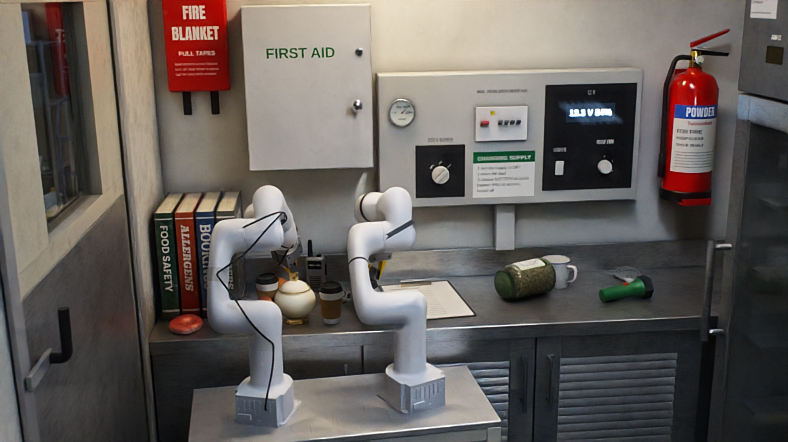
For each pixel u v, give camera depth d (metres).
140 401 2.173
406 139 2.536
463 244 2.725
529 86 2.527
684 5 2.592
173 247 2.353
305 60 2.388
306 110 2.424
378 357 2.343
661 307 2.444
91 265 1.752
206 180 2.602
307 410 2.093
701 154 2.538
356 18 2.371
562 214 2.728
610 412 2.451
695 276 2.704
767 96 2.035
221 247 2.036
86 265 1.714
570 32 2.583
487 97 2.525
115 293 1.948
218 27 2.452
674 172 2.575
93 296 1.758
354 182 2.643
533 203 2.710
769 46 2.015
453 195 2.590
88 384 1.697
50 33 6.200
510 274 2.474
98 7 1.898
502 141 2.562
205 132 2.565
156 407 2.372
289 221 2.204
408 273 2.720
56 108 6.347
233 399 2.156
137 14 2.305
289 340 2.287
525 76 2.519
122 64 2.046
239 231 2.041
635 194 2.642
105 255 1.869
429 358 2.357
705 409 2.495
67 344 1.381
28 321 1.362
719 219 2.779
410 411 2.060
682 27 2.608
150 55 2.470
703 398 2.485
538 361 2.388
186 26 2.443
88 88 1.818
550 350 2.382
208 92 2.536
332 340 2.297
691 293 2.553
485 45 2.571
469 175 2.580
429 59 2.567
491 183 2.592
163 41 2.488
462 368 2.315
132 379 2.090
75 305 1.627
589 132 2.576
